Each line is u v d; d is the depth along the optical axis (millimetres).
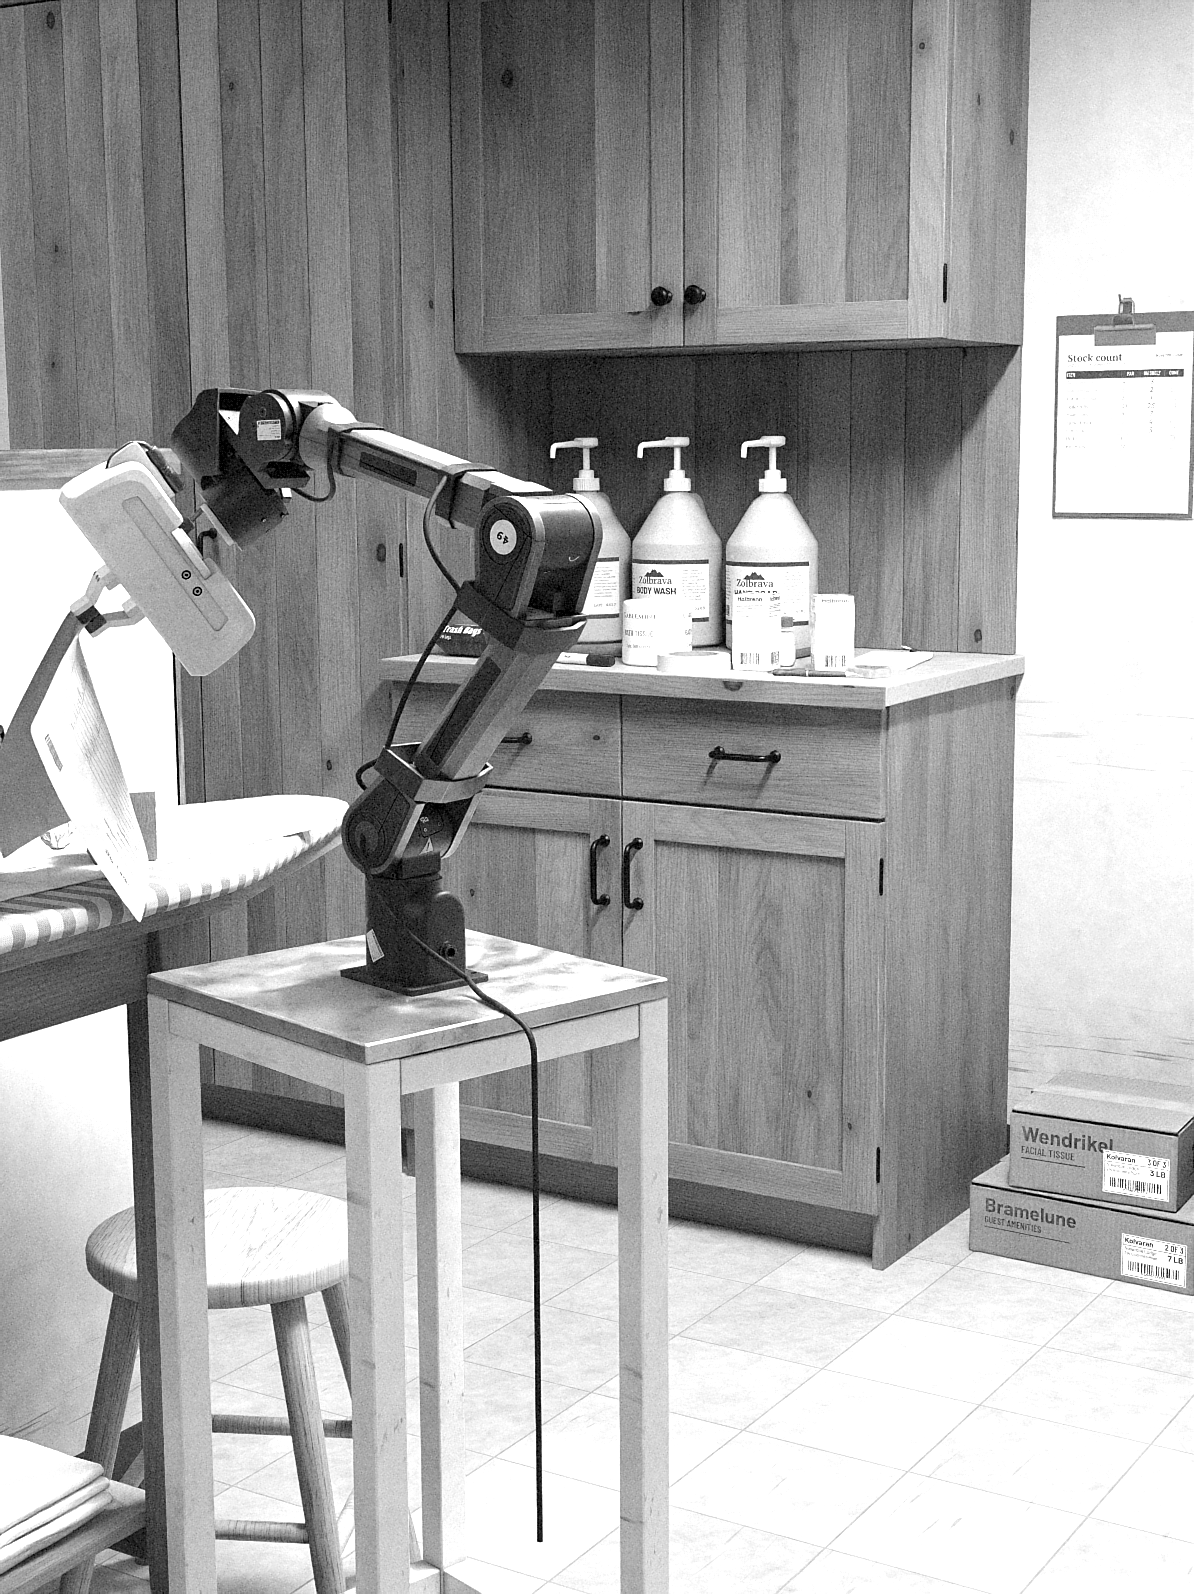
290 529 3944
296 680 3981
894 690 3344
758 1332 3266
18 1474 2105
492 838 3767
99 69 4032
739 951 3547
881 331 3491
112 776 1949
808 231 3542
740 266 3612
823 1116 3508
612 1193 3809
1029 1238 3527
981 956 3747
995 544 3763
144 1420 2118
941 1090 3645
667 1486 1955
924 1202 3620
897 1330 3270
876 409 3842
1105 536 3678
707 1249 3601
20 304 4206
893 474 3842
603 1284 3456
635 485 4108
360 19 3726
